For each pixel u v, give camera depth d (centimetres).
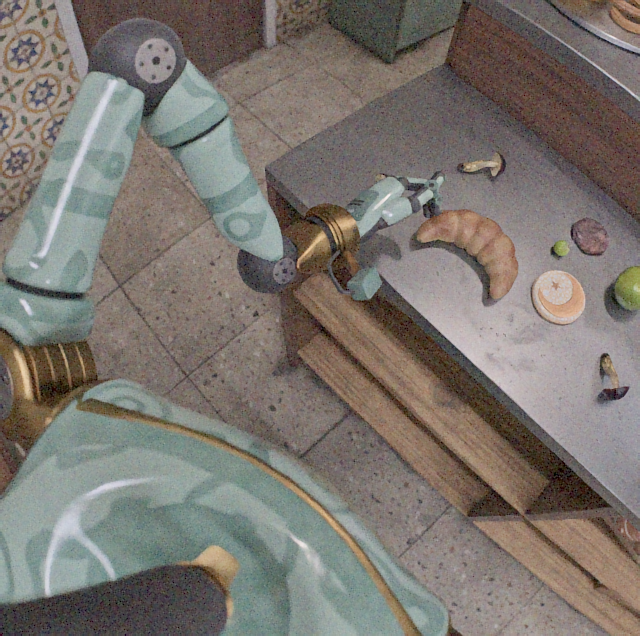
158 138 31.9
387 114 73.4
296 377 144.0
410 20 191.6
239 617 19.3
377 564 22.8
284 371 144.3
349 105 195.8
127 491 19.8
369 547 23.6
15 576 15.6
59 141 25.9
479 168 69.4
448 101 76.8
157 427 23.3
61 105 141.8
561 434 55.0
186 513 20.9
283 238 43.4
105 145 26.7
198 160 34.2
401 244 63.4
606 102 62.6
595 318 62.7
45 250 25.1
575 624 118.3
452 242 64.6
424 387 95.5
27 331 24.1
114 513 19.4
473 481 125.5
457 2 205.9
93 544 18.6
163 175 168.8
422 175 68.9
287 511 21.7
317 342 137.1
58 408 23.8
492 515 102.3
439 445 128.9
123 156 28.2
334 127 70.8
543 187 71.4
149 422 23.4
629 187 68.9
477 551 127.5
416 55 217.3
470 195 68.6
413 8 185.9
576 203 71.1
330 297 101.1
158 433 22.8
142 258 153.1
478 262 63.0
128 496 19.7
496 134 74.9
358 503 130.1
